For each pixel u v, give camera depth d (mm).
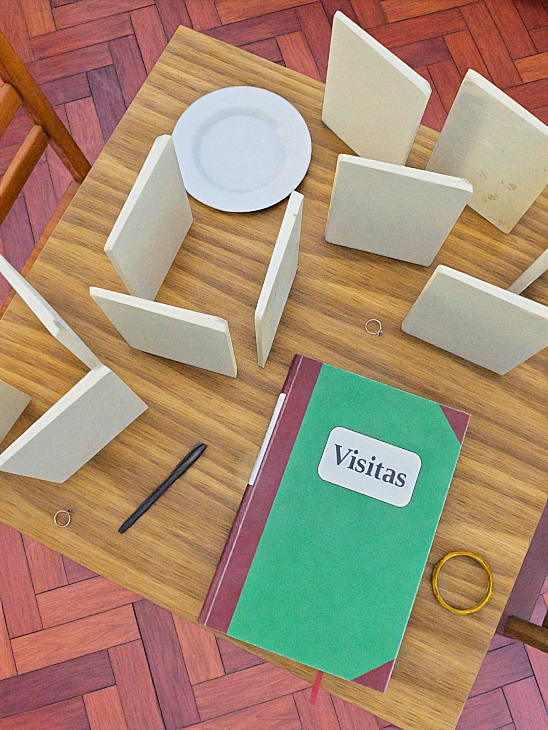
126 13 1864
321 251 909
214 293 897
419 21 1855
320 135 949
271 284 677
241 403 863
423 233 817
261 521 803
